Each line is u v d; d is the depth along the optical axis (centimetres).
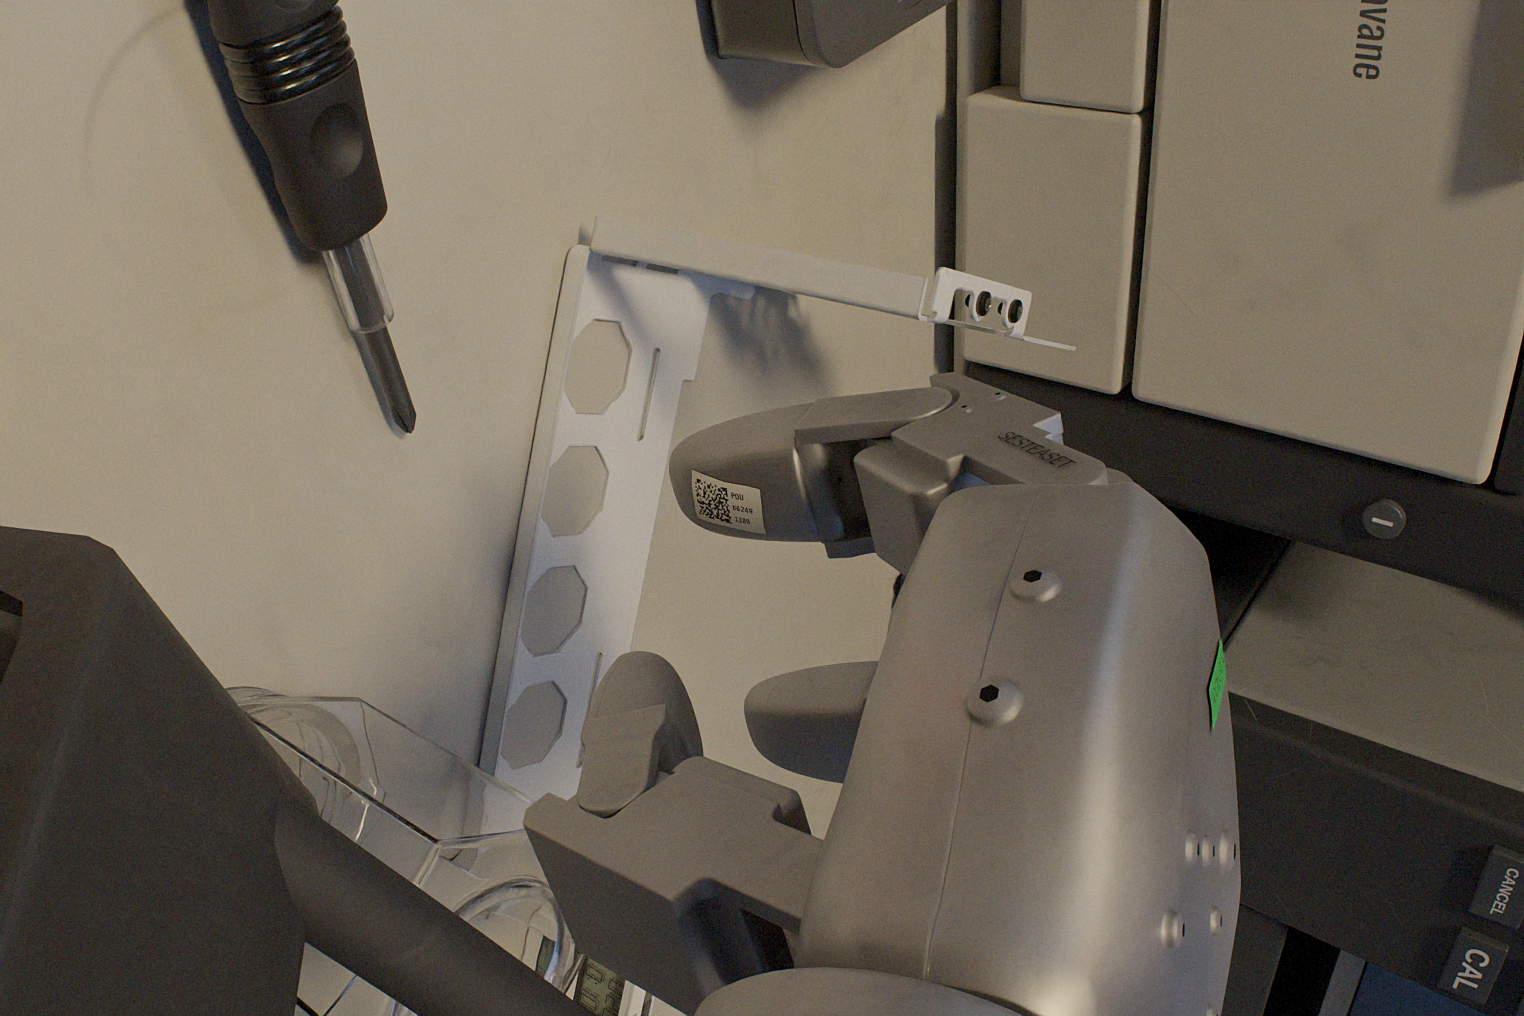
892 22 37.5
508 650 37.1
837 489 22.3
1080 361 50.2
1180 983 13.1
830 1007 11.1
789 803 17.3
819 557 52.0
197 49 24.8
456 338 33.0
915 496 19.1
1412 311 41.1
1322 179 41.1
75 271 24.0
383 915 5.4
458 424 33.9
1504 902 43.3
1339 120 39.8
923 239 52.0
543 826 17.8
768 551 48.7
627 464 40.1
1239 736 49.1
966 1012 10.8
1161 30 42.3
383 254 30.3
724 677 48.5
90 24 22.8
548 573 38.6
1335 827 47.7
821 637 54.1
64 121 23.0
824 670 25.4
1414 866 45.9
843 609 55.0
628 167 36.6
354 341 30.3
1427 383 41.8
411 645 34.6
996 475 18.2
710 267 32.4
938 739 13.6
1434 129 38.0
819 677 25.3
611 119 35.4
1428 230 39.6
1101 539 15.2
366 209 27.0
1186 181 44.1
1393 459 43.9
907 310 29.1
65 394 24.6
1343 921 49.3
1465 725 47.4
